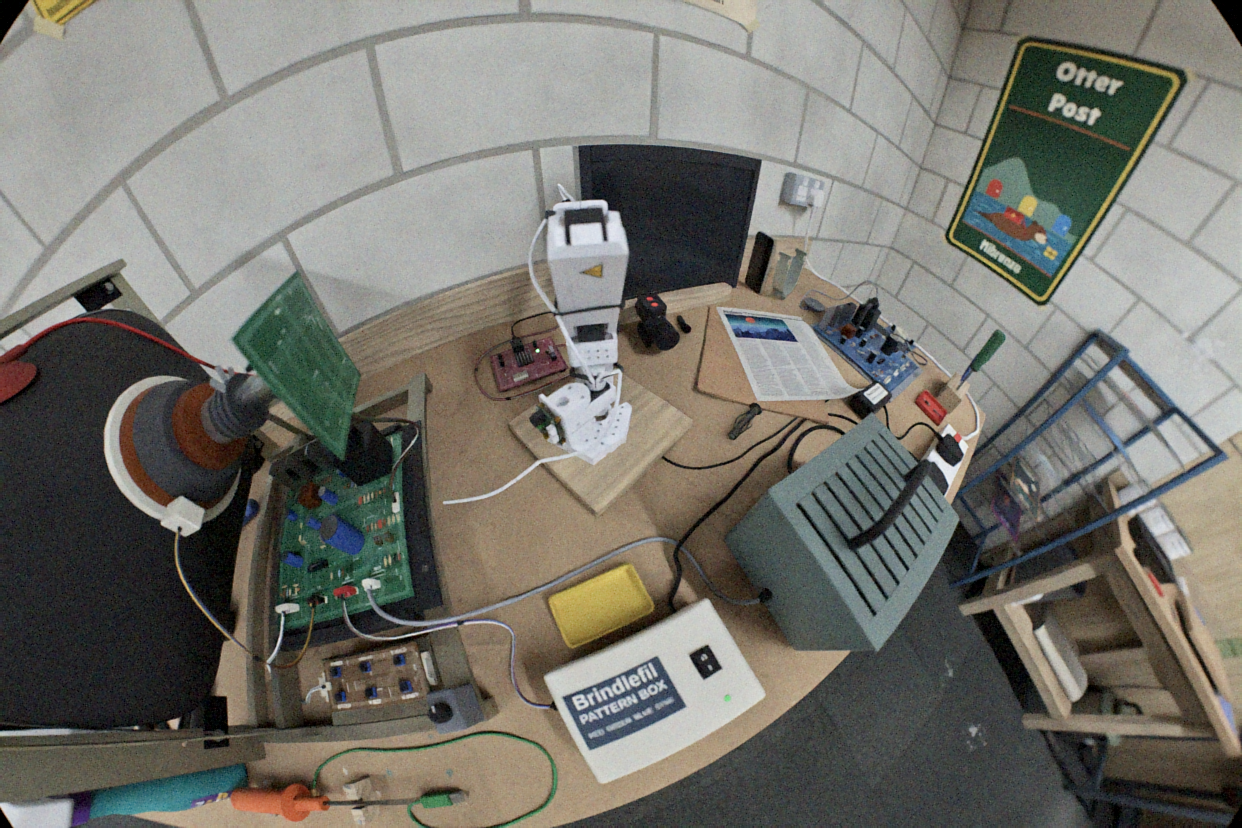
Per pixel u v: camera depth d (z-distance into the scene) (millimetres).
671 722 155
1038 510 442
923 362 525
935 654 620
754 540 237
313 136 165
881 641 124
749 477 348
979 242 563
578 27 206
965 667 530
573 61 252
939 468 278
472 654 222
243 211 162
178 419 70
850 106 399
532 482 346
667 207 430
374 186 275
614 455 349
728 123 410
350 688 150
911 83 318
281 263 255
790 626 213
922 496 187
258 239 205
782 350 502
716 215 475
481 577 273
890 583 148
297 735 101
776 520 201
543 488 341
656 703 165
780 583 215
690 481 347
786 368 470
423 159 286
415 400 386
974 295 683
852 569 159
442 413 415
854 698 614
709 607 212
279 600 177
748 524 239
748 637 235
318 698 149
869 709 569
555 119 325
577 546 299
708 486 342
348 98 157
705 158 373
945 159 507
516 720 185
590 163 327
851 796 363
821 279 766
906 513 180
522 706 194
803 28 228
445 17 132
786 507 193
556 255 169
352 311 391
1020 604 444
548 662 224
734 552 278
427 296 458
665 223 453
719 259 561
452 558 283
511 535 304
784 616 220
